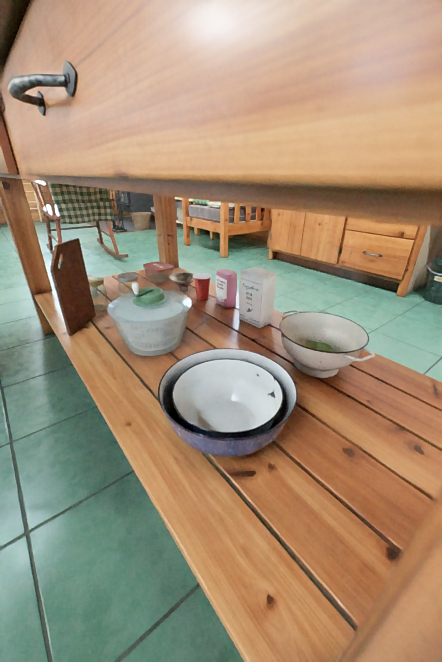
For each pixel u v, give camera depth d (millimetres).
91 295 1103
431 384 785
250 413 669
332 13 70
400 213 89
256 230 2960
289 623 363
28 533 648
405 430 642
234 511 484
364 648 145
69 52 198
